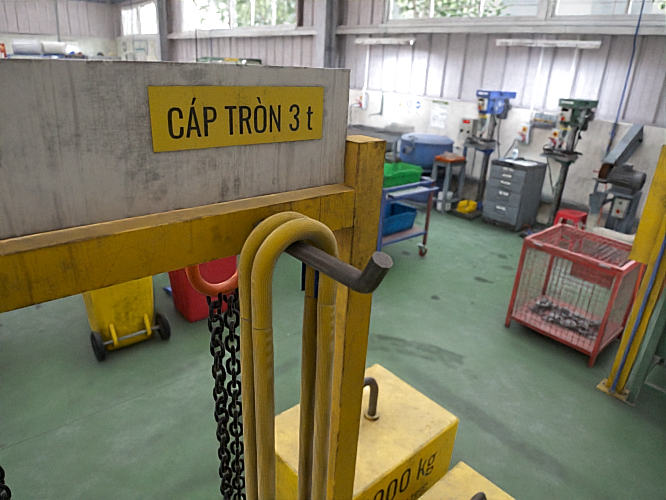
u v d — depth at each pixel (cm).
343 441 89.3
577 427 252.8
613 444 241.4
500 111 580.5
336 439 88.2
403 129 727.4
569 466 226.5
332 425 88.2
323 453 68.4
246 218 57.4
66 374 271.9
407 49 730.4
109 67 44.0
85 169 45.6
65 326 319.9
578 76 548.7
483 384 285.5
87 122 44.4
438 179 648.2
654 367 309.8
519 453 233.6
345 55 842.1
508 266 463.8
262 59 1040.0
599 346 300.6
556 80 566.9
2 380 262.5
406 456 171.3
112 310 285.3
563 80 560.4
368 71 807.0
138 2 1520.6
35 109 41.1
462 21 635.3
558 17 543.4
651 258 251.2
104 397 255.8
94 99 44.1
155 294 371.0
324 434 66.9
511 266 464.2
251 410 60.2
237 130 55.4
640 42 488.6
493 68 627.2
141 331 301.0
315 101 61.6
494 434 245.7
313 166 65.3
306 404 68.0
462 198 694.1
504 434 245.9
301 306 366.0
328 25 811.4
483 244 519.4
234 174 57.3
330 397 64.9
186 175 53.1
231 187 57.6
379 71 784.8
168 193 52.4
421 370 296.1
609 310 289.2
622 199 460.9
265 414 57.2
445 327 347.3
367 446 174.9
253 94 55.2
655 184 246.1
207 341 313.7
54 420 236.7
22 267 42.2
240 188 58.5
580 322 332.6
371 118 801.1
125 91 45.7
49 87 41.2
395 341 326.2
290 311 357.7
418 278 426.1
